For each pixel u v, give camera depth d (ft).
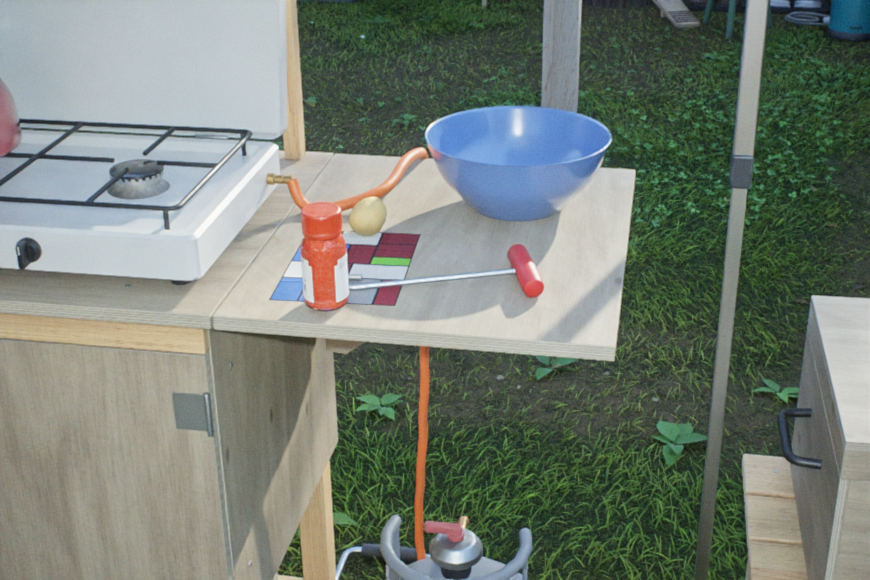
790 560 4.777
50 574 4.616
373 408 8.382
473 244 4.425
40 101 5.075
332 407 5.787
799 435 5.077
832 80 15.313
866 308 4.873
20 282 4.182
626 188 4.901
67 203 4.098
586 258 4.307
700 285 10.146
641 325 9.527
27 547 4.578
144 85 4.976
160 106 4.987
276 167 4.798
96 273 4.108
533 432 8.182
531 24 18.028
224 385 4.274
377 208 4.464
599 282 4.134
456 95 14.943
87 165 4.726
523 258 4.146
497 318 3.906
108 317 4.016
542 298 4.030
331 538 6.078
